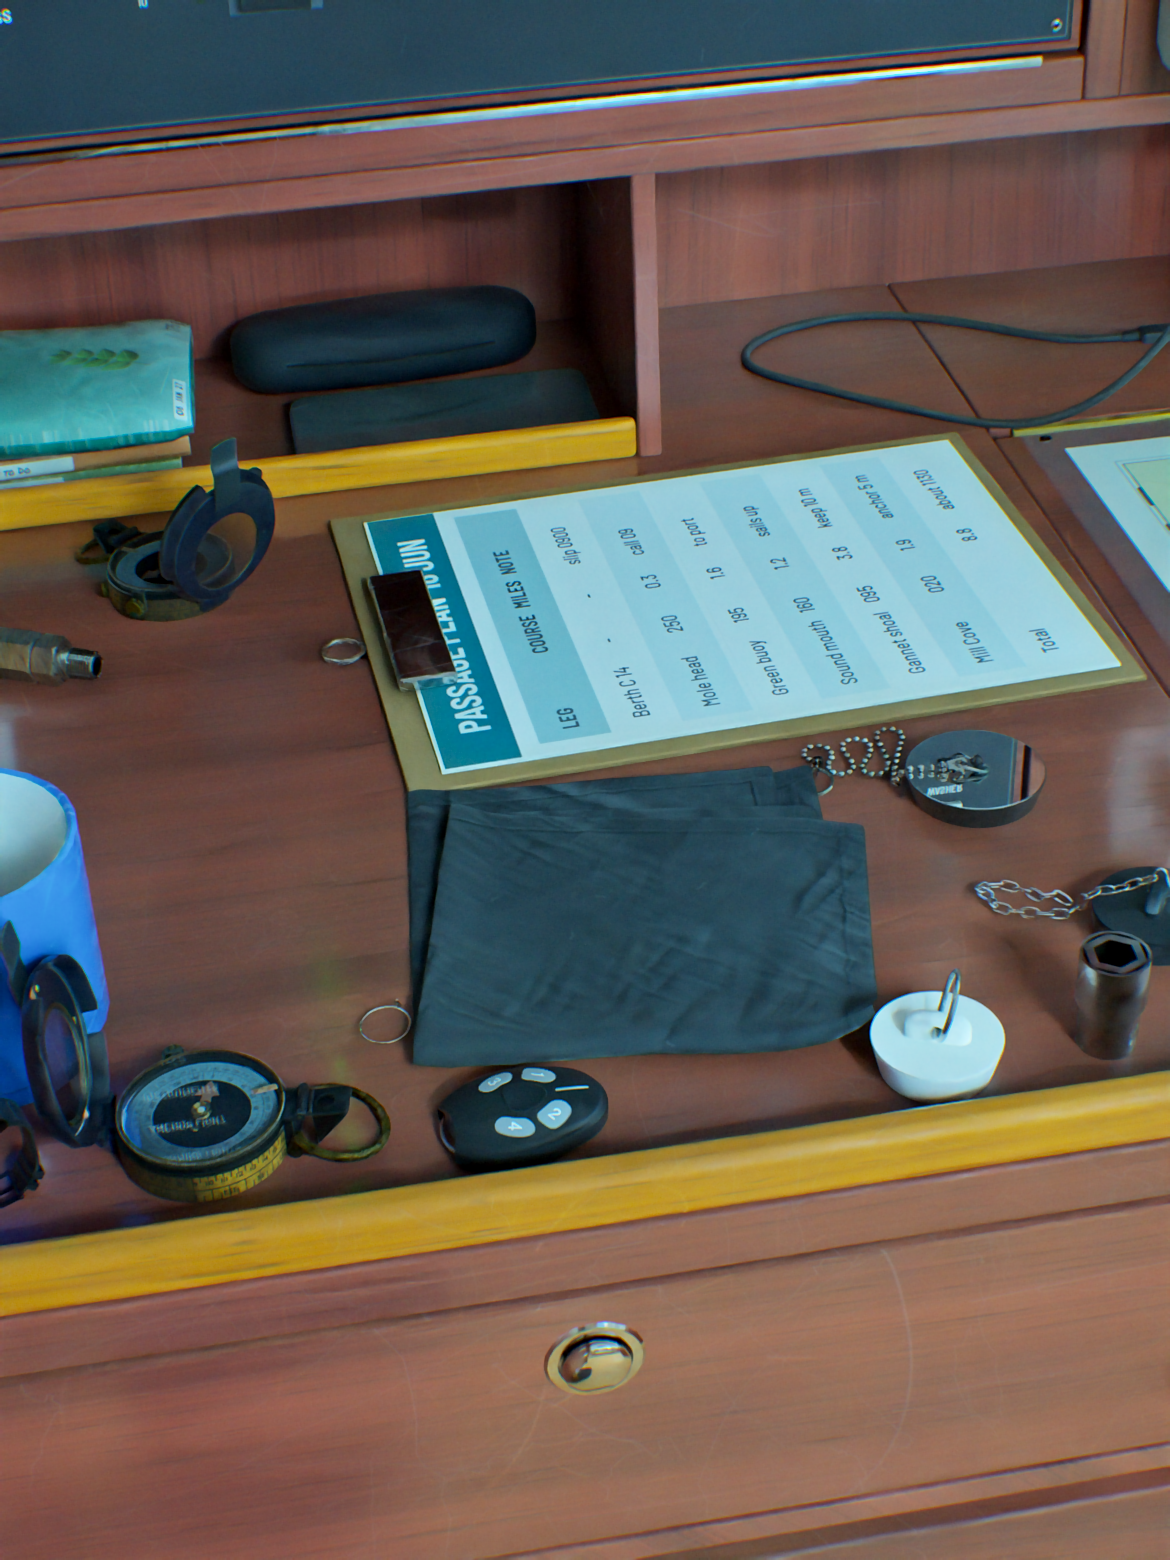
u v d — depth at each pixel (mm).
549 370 1241
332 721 999
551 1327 778
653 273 1123
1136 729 971
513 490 1156
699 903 884
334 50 1034
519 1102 788
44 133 1033
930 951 863
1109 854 905
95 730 1001
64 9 1004
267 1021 846
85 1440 771
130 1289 736
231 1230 734
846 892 889
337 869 916
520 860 909
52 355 1188
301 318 1231
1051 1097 767
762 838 914
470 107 1069
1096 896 866
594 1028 820
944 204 1312
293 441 1207
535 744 971
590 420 1193
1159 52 1101
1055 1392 841
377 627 1052
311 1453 793
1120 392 1215
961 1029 797
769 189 1290
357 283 1280
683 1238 765
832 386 1233
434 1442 800
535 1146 777
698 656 1020
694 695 996
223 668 1036
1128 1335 830
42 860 835
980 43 1082
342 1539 820
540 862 908
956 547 1086
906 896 889
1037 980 847
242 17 1019
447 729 982
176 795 960
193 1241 732
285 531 1132
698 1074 815
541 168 1080
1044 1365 832
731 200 1290
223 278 1266
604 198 1175
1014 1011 835
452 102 1059
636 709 989
